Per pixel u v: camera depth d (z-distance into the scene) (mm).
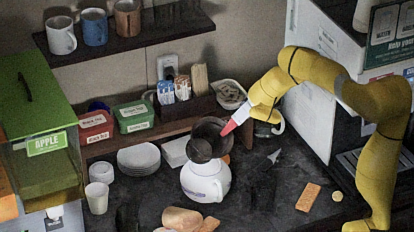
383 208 2016
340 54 2512
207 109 2761
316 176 2784
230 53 3052
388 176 1951
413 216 2836
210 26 2704
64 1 2657
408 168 2707
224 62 3064
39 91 2181
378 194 1978
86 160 2849
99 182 2643
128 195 2713
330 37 2541
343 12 2524
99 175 2727
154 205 2676
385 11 2344
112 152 2882
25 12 2622
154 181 2766
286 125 2998
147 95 2914
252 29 3031
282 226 2602
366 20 2411
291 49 2082
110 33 2669
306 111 2817
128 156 2805
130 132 2680
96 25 2563
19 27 2643
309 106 2788
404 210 2795
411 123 2796
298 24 2711
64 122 2078
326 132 2724
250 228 2596
